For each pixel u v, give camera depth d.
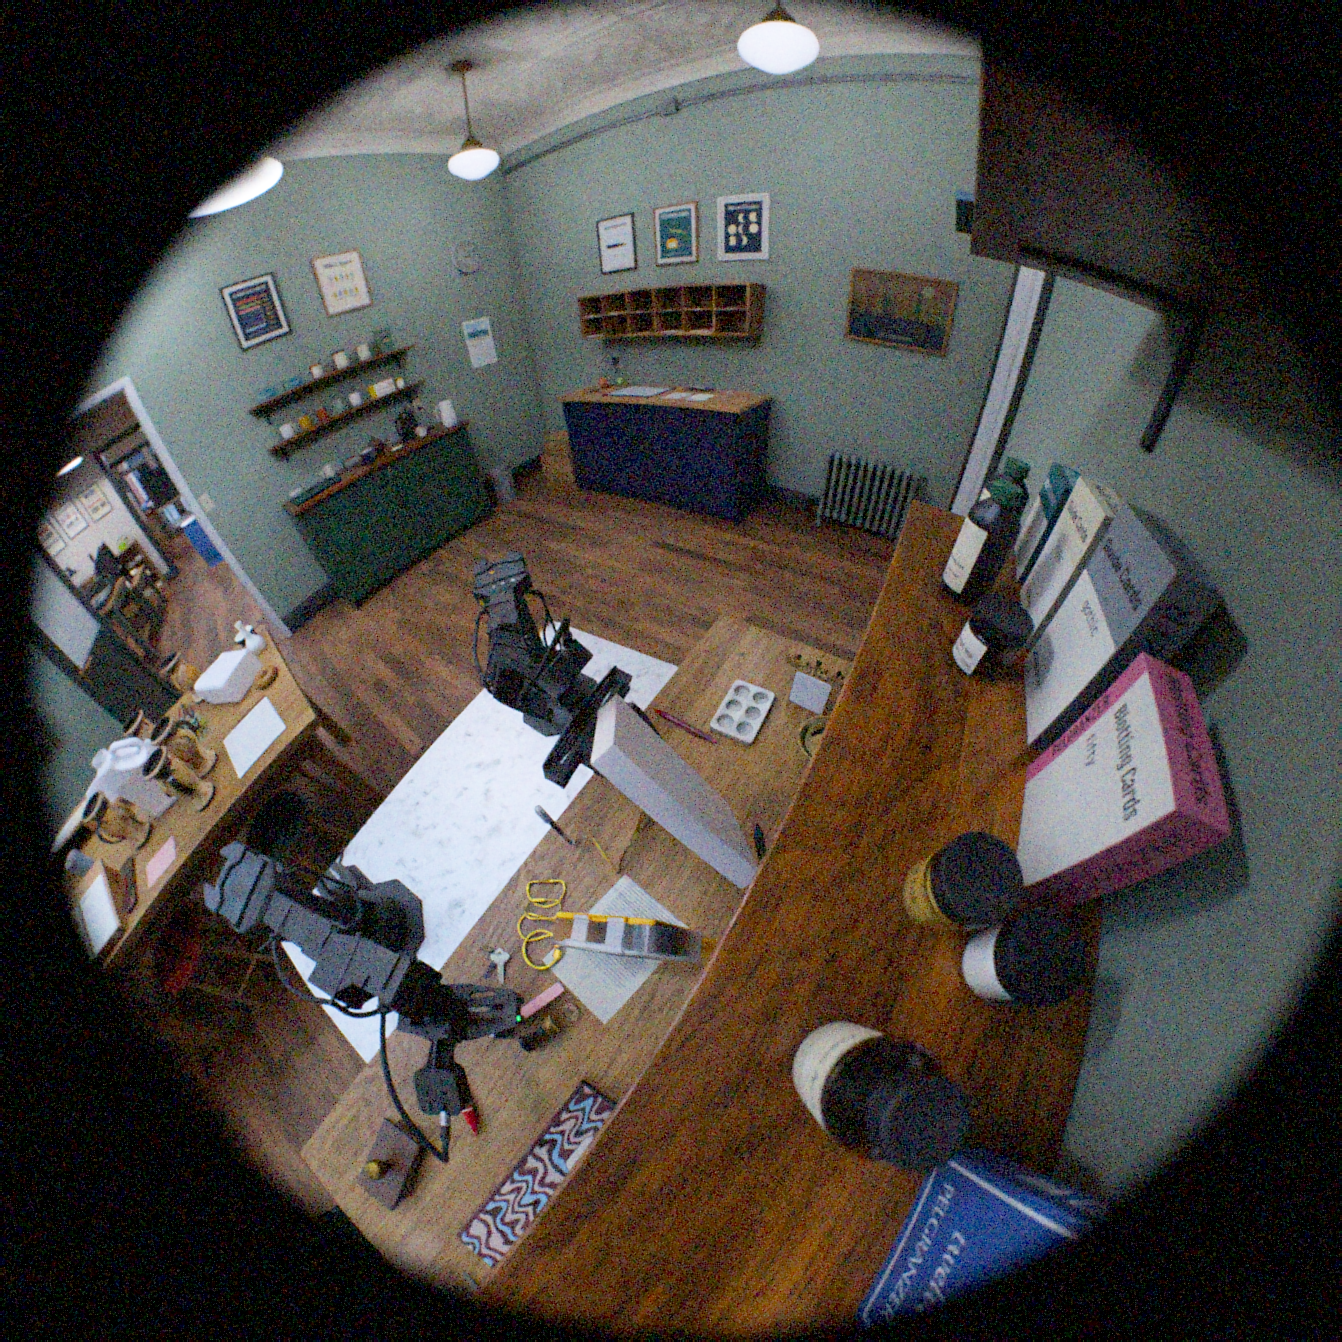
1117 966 0.129
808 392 2.483
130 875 0.461
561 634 0.338
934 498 2.541
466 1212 0.210
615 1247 0.074
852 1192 0.091
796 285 1.986
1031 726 0.249
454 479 2.773
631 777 0.297
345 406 2.057
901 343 1.955
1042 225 0.135
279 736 0.850
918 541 0.427
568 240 2.268
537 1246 0.070
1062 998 0.106
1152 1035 0.085
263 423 1.597
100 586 1.678
